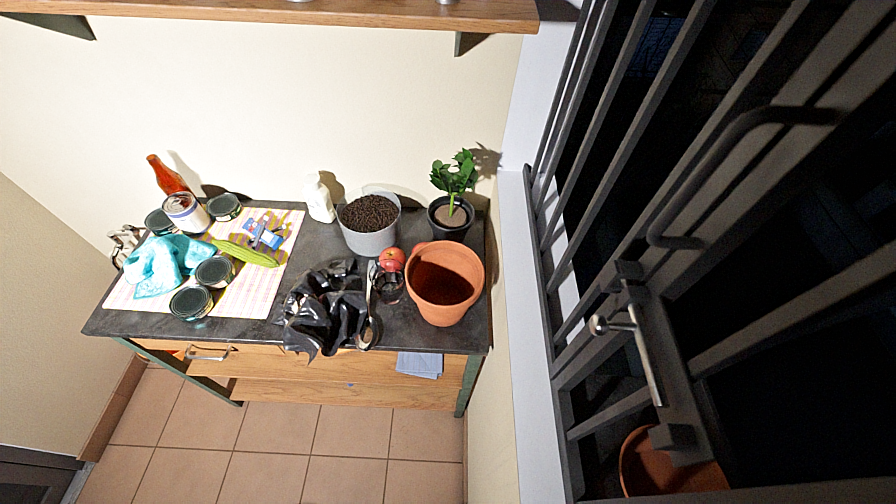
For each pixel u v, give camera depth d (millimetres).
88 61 764
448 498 1338
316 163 964
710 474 518
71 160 993
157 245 886
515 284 759
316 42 713
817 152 198
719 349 259
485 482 884
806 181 214
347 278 907
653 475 538
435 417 1496
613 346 427
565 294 748
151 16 513
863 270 173
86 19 697
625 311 360
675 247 279
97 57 757
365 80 772
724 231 255
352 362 1184
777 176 216
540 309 721
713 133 292
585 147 558
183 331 842
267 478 1361
